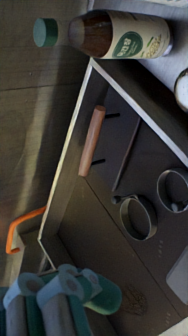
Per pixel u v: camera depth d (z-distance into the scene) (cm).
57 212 85.0
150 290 62.1
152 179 55.1
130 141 56.1
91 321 78.7
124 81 49.5
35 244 104.7
